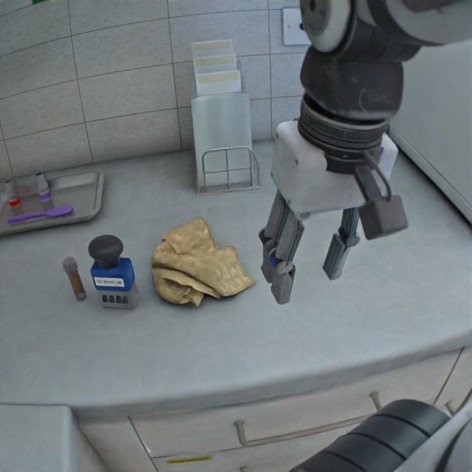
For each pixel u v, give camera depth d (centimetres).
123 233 73.5
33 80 81.3
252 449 64.3
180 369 51.0
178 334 55.5
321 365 50.4
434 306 56.3
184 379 49.8
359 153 29.5
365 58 25.4
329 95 26.7
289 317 57.0
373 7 19.6
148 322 57.3
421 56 73.3
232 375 50.1
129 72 85.1
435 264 63.2
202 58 75.6
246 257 67.1
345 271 63.4
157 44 82.7
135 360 52.2
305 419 60.9
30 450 40.5
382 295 58.9
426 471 15.4
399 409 26.0
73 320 57.8
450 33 17.0
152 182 86.7
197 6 79.3
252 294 60.7
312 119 29.3
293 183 31.5
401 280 61.0
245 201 79.4
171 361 52.0
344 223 39.9
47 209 81.0
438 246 66.5
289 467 71.8
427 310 55.9
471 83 59.7
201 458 63.8
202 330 55.9
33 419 44.3
